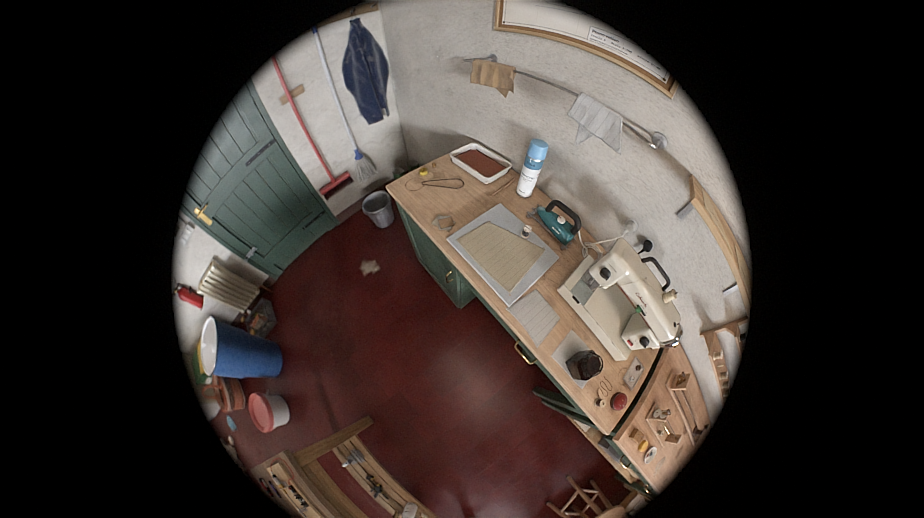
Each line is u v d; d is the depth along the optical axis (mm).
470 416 1077
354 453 753
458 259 627
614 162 417
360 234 1569
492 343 1255
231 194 629
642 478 313
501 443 999
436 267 1038
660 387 406
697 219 262
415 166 1366
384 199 1516
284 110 570
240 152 518
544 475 873
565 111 425
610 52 166
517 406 1096
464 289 1003
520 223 665
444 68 591
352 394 1102
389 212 1484
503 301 577
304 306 1325
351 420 1027
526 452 963
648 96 190
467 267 617
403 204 715
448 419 1068
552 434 1003
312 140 847
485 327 1294
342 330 1268
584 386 475
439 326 1296
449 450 983
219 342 536
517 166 768
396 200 754
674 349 451
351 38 427
